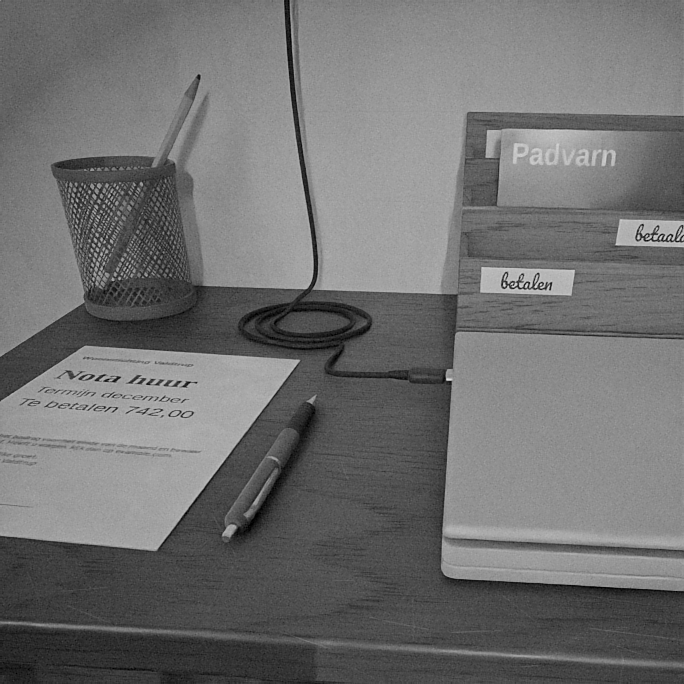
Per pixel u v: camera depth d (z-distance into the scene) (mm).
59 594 256
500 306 468
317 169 540
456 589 261
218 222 567
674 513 259
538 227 469
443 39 488
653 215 460
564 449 299
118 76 515
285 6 433
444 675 242
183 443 352
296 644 239
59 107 529
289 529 292
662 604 255
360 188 545
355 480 326
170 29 496
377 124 520
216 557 276
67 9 494
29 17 498
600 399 343
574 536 248
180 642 243
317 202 553
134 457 340
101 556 275
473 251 481
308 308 536
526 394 347
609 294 458
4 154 550
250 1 484
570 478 279
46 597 254
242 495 296
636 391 352
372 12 482
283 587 261
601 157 471
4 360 445
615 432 313
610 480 278
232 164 542
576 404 338
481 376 365
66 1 491
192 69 509
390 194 546
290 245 573
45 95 525
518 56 490
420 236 562
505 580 261
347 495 315
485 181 485
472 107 509
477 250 480
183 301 526
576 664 235
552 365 379
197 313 528
